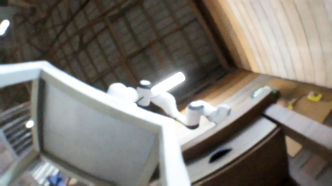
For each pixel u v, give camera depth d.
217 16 2.317
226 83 2.360
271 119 0.466
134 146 0.352
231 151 0.435
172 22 3.601
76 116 0.317
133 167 0.355
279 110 0.463
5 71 0.132
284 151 0.431
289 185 0.455
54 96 0.300
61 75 0.297
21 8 2.342
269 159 0.416
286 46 1.238
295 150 0.634
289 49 1.215
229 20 2.048
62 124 0.308
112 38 3.845
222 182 0.384
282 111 0.448
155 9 3.560
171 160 0.201
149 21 3.614
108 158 0.340
